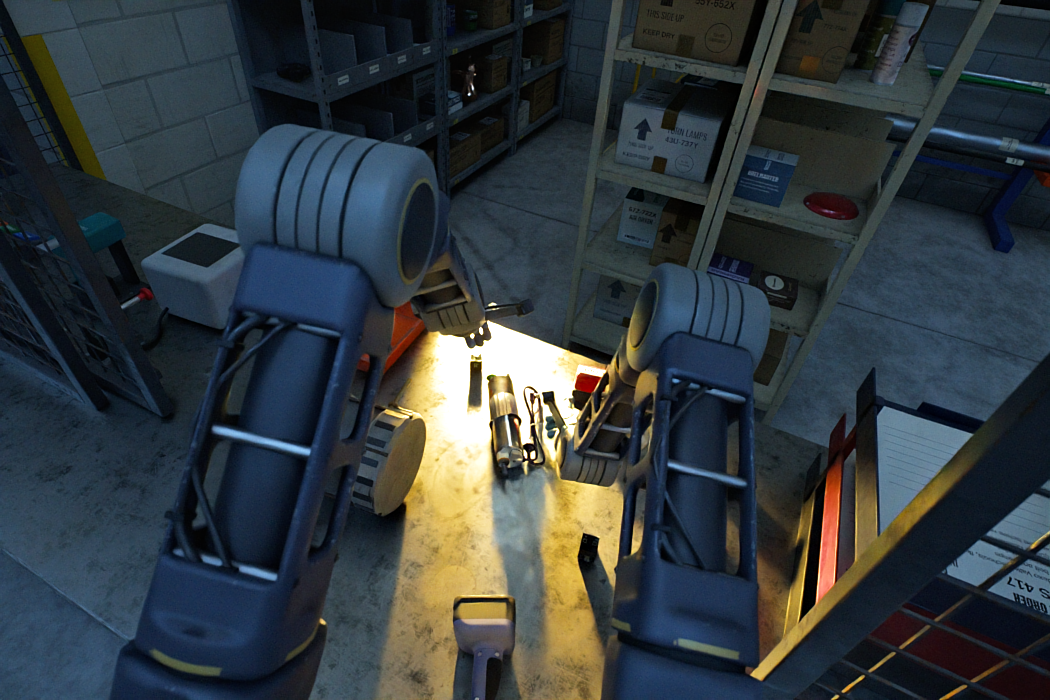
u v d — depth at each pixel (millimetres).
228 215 2738
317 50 2310
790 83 1608
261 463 303
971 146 3667
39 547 811
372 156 307
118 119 2143
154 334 1170
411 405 1065
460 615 710
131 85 2145
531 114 4538
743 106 1695
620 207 2680
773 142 1997
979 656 613
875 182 1925
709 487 389
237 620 283
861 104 1561
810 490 933
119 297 1243
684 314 439
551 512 908
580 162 4349
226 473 310
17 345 1036
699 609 338
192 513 301
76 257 773
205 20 2316
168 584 288
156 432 980
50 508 859
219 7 2350
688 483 390
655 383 429
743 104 1692
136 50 2118
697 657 325
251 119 2672
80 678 1507
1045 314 3143
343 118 3043
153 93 2228
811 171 1995
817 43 1581
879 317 3019
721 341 442
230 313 308
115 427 982
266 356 313
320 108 2462
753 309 448
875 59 1719
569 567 839
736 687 315
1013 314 3122
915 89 1626
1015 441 285
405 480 880
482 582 813
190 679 280
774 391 2355
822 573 729
